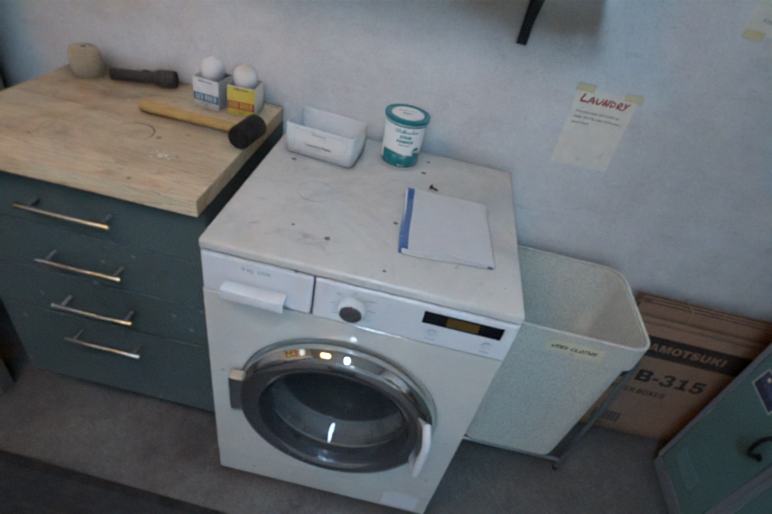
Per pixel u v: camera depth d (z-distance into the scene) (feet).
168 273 3.476
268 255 2.749
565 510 4.760
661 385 5.142
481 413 4.675
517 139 4.080
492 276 2.977
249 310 3.057
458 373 3.126
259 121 3.540
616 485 5.078
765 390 4.068
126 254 3.422
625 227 4.434
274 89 4.129
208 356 4.013
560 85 3.760
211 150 3.401
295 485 4.467
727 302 4.772
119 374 4.392
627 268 4.705
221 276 2.890
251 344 3.264
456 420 3.442
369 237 3.054
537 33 3.559
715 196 4.120
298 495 4.402
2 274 3.770
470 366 3.067
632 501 4.968
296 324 3.071
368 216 3.235
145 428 4.617
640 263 4.647
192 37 3.957
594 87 3.726
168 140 3.400
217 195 3.219
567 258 4.613
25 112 3.339
